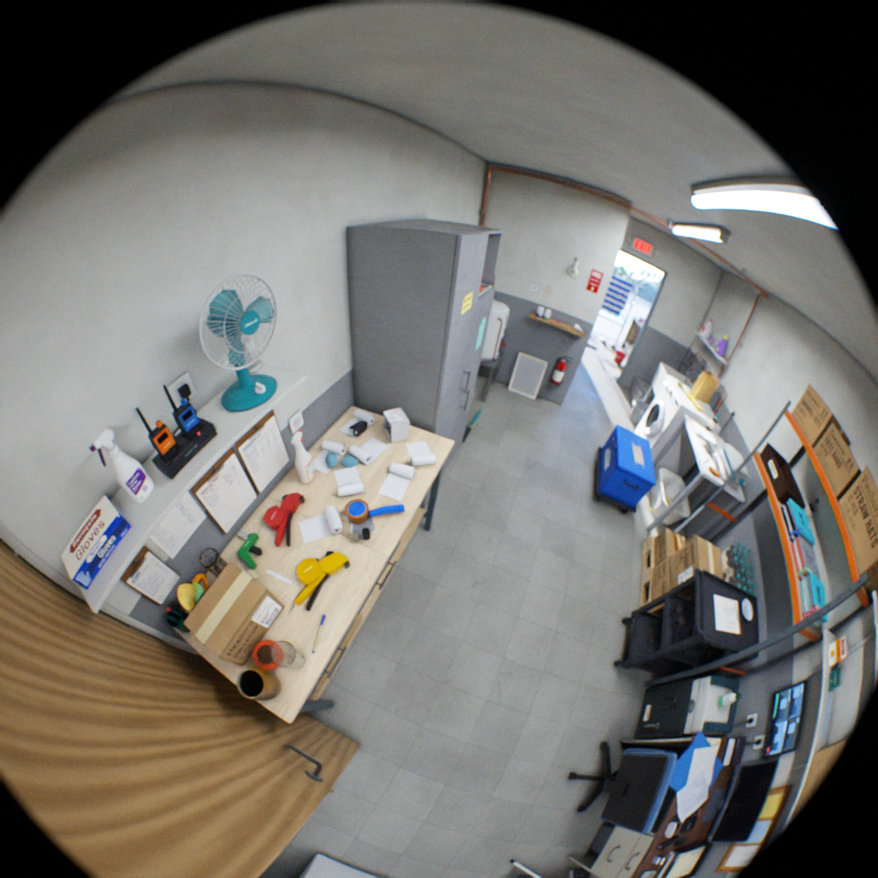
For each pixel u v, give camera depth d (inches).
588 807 40.91
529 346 122.85
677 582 63.12
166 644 36.47
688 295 96.48
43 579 15.05
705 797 19.13
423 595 80.65
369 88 14.92
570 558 88.82
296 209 28.88
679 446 97.28
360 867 34.13
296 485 55.93
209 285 25.44
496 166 66.98
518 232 86.48
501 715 61.80
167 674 26.73
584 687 64.97
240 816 10.93
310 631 40.65
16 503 11.64
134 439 25.27
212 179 15.97
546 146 33.39
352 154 28.46
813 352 25.53
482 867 34.29
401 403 65.70
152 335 22.15
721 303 80.16
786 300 30.85
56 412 14.59
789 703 16.24
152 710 16.60
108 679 14.54
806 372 31.11
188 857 4.06
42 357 10.86
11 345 6.74
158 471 26.72
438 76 11.30
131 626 29.59
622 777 34.11
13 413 9.51
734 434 74.03
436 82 13.08
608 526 96.60
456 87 14.11
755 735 21.48
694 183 15.63
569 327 105.11
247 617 33.90
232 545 47.60
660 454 101.44
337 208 34.83
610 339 210.24
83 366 15.88
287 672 36.67
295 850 35.14
